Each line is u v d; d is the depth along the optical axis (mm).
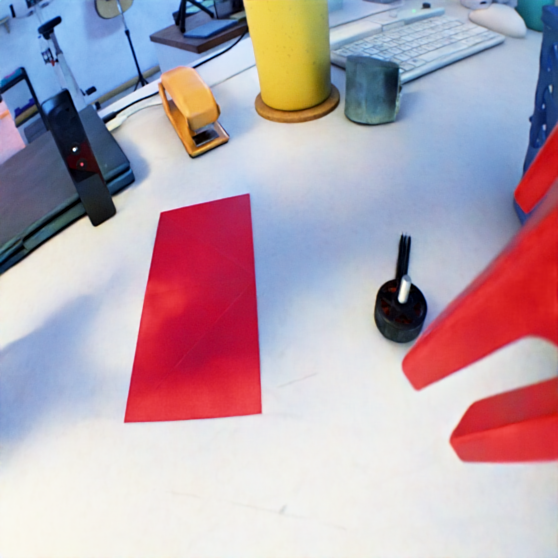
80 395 201
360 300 184
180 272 235
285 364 176
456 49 320
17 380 222
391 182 231
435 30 369
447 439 129
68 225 317
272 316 195
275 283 208
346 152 265
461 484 116
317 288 197
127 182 319
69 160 258
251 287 211
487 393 132
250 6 269
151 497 155
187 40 1131
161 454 167
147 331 214
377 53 350
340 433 148
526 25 362
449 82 298
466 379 139
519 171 201
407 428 138
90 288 254
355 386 158
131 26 3058
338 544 122
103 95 3279
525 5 346
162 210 285
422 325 153
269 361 180
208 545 136
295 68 285
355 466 137
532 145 151
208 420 171
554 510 91
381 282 186
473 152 226
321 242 217
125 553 142
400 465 131
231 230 245
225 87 407
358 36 385
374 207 221
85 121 415
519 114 240
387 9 443
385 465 133
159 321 216
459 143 237
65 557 146
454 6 461
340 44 383
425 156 238
